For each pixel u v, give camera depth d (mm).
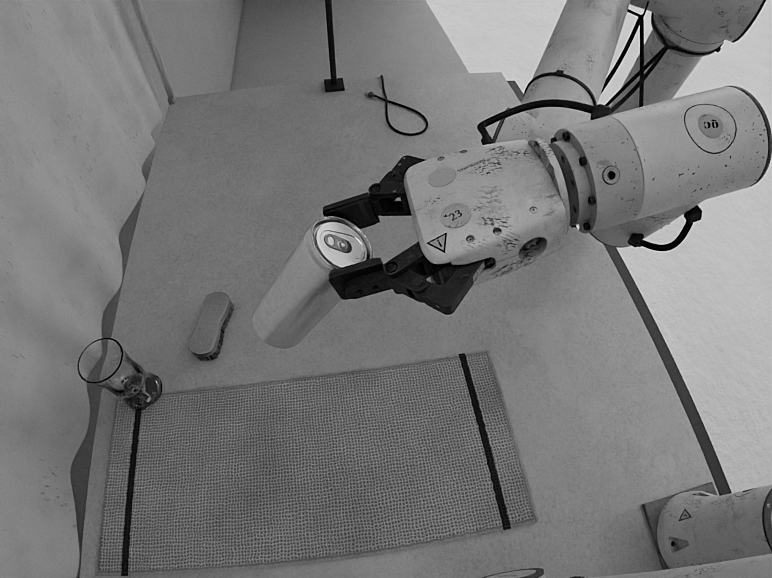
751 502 435
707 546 483
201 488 623
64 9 688
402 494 625
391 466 648
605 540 584
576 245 902
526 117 371
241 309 805
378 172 1019
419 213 286
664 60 556
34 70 596
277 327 364
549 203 258
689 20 465
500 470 644
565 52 391
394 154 1058
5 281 511
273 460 650
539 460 655
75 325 671
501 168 281
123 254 1070
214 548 576
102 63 829
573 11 414
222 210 947
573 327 790
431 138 1096
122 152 887
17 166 545
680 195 255
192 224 924
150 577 550
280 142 1082
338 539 589
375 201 323
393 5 3471
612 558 569
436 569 569
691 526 523
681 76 572
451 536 591
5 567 415
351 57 2926
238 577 558
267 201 963
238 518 601
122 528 583
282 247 889
